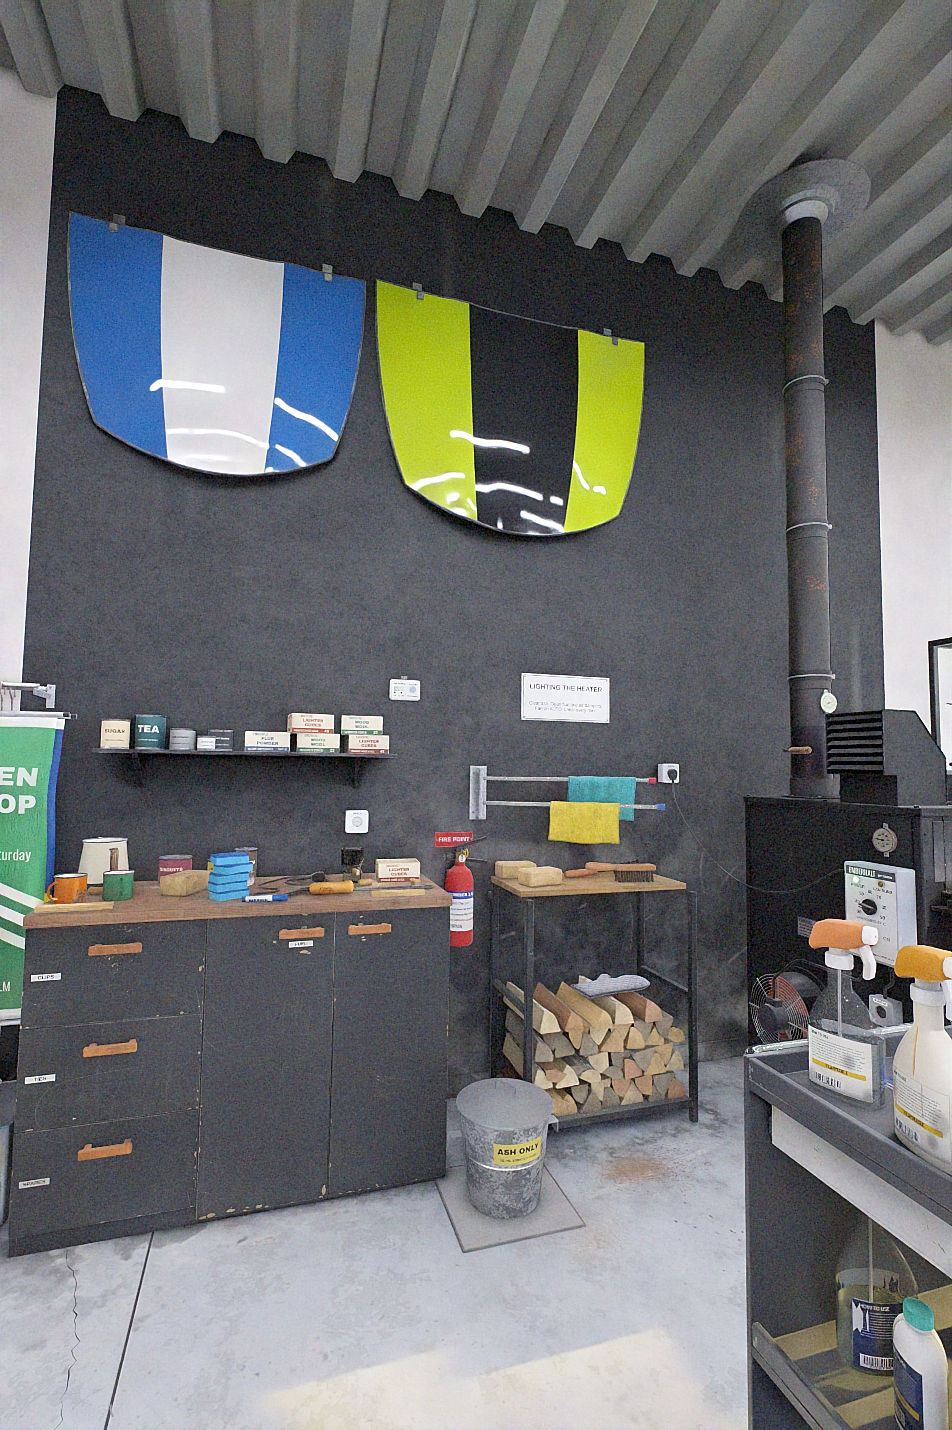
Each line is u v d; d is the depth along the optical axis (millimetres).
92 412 2312
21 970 2038
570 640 2869
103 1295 1611
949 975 749
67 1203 1757
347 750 2424
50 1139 1753
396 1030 2047
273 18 2101
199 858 2365
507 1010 2593
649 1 2039
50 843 2168
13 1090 2103
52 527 2285
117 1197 1792
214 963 1901
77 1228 1777
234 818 2409
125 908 1861
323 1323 1540
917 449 3575
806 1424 950
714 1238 1836
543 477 2758
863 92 2371
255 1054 1920
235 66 2313
